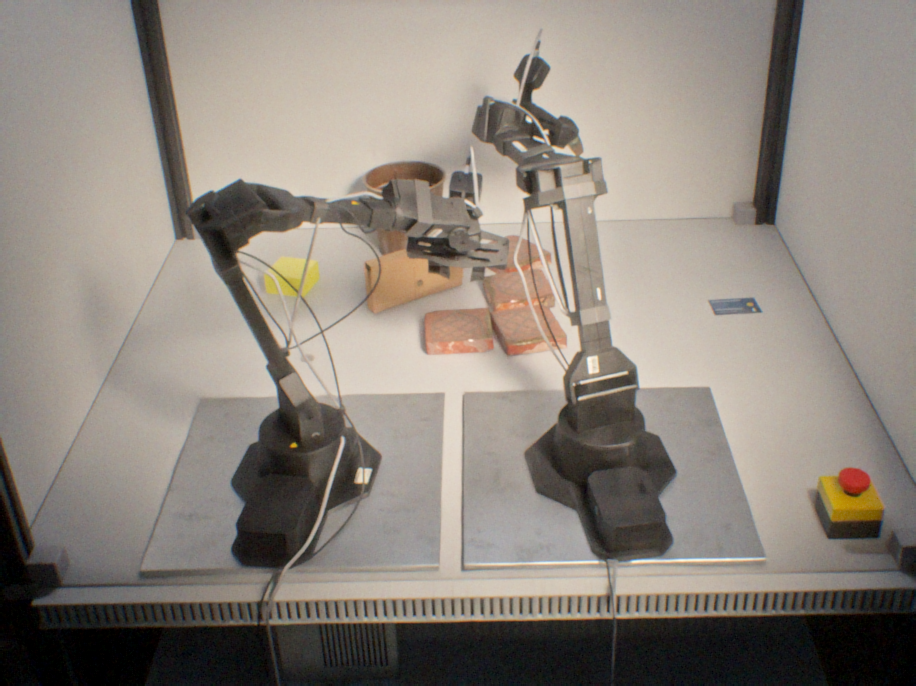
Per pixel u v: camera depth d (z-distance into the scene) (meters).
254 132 2.187
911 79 1.516
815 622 2.348
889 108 1.600
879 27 1.632
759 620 2.053
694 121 2.169
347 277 2.110
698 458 1.585
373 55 2.103
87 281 1.760
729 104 2.151
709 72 2.117
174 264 2.179
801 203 2.052
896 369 1.597
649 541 1.408
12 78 1.495
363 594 1.394
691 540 1.439
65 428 1.653
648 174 2.230
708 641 2.014
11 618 1.828
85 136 1.767
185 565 1.430
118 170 1.923
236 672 1.987
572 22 2.068
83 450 1.666
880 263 1.651
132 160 2.002
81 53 1.758
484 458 1.601
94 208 1.800
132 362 1.874
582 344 1.493
